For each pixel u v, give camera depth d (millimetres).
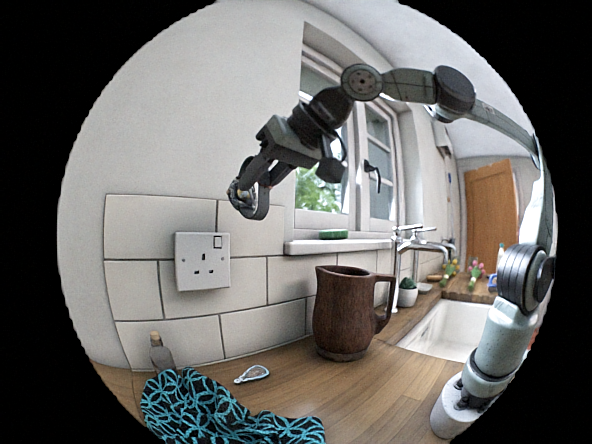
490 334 129
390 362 325
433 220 1146
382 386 257
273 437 132
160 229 259
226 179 337
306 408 218
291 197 431
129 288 221
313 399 238
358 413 201
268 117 384
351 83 150
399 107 995
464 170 2033
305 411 211
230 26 277
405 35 564
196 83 272
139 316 228
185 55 236
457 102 125
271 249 393
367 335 337
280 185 412
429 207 1082
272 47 368
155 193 257
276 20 359
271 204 393
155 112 234
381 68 764
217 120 314
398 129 1063
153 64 193
